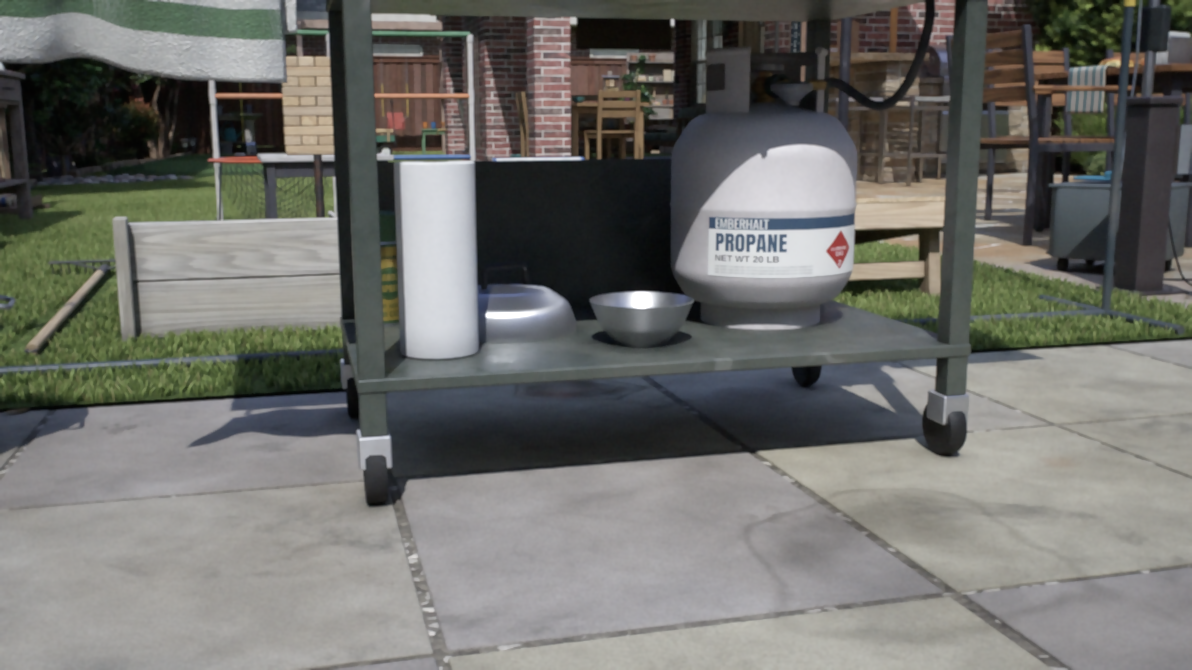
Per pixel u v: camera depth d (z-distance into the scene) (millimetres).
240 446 1855
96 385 2248
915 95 9859
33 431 1966
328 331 2843
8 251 4651
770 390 2225
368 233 1481
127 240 2712
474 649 1138
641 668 1089
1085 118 11013
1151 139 3357
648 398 2166
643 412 2060
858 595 1255
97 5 1360
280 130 21446
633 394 2198
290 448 1841
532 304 1792
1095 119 10885
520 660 1107
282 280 2854
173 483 1664
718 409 2079
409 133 22044
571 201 2065
